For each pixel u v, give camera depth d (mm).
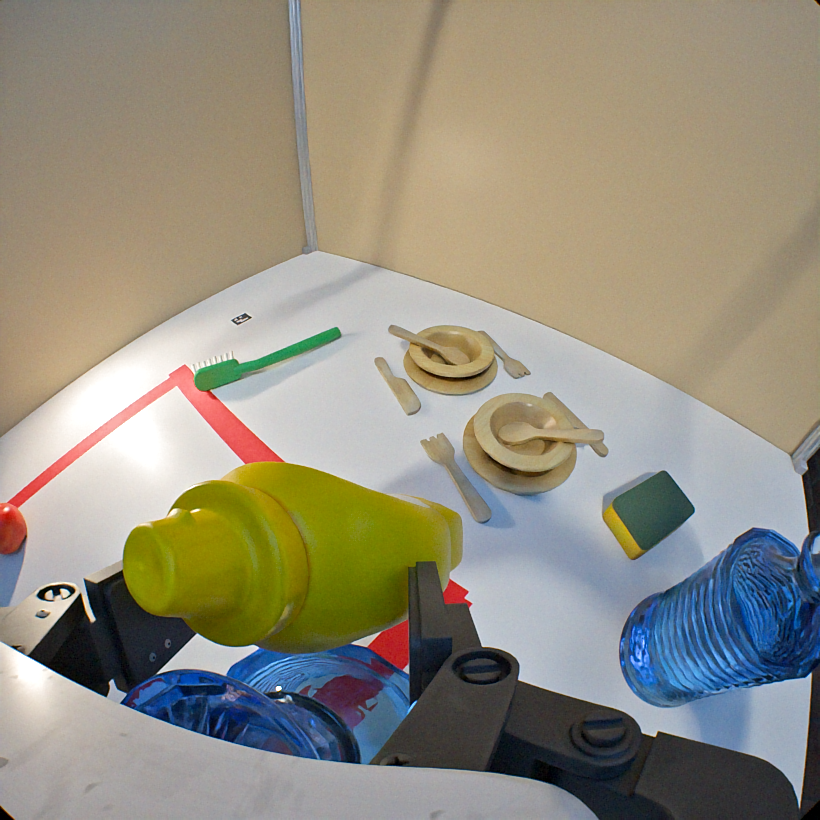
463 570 302
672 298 420
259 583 65
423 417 442
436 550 103
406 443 412
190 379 501
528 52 327
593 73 298
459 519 193
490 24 322
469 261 631
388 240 723
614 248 444
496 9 300
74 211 384
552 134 396
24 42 170
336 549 83
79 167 351
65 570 256
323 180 729
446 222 611
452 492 364
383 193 656
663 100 266
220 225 652
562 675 221
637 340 497
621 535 301
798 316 282
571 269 512
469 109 443
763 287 307
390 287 702
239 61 452
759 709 147
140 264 546
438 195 585
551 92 353
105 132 353
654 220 377
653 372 503
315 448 407
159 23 296
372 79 493
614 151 356
